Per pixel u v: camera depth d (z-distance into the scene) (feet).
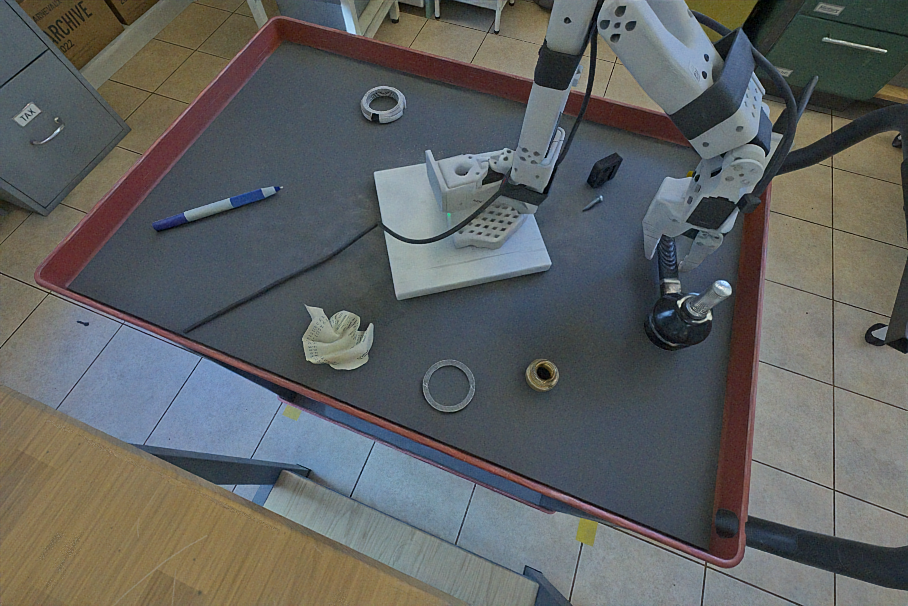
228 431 3.738
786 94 0.852
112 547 1.042
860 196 4.867
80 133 4.792
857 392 3.885
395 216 1.485
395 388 1.272
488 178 1.299
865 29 4.505
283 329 1.355
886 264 4.474
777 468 3.606
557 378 1.242
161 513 1.074
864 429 3.742
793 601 3.200
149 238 1.506
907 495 3.513
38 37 4.175
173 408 3.826
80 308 4.259
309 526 2.841
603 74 5.782
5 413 1.183
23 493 1.095
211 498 1.088
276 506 2.894
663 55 0.759
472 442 1.204
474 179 1.259
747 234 1.505
